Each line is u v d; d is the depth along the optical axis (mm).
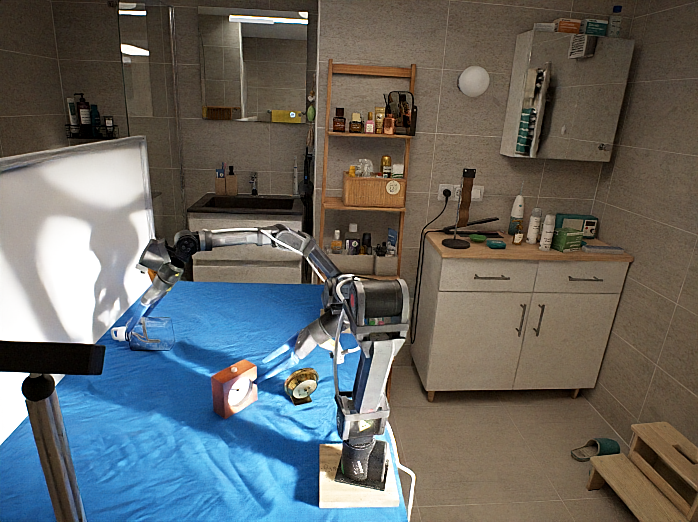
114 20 2359
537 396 2381
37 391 390
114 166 1393
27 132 2163
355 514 792
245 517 774
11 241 922
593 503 1712
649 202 1945
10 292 923
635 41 2035
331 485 832
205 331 1405
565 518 1642
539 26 1965
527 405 2304
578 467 1895
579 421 2193
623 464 1719
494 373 2200
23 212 959
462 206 1950
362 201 2027
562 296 2082
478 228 2348
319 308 1610
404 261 2379
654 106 1918
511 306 2078
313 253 1352
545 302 2086
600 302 2110
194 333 1389
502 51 2059
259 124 2604
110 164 1365
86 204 1229
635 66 2036
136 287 1595
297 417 1038
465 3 1978
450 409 2245
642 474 1671
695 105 1700
